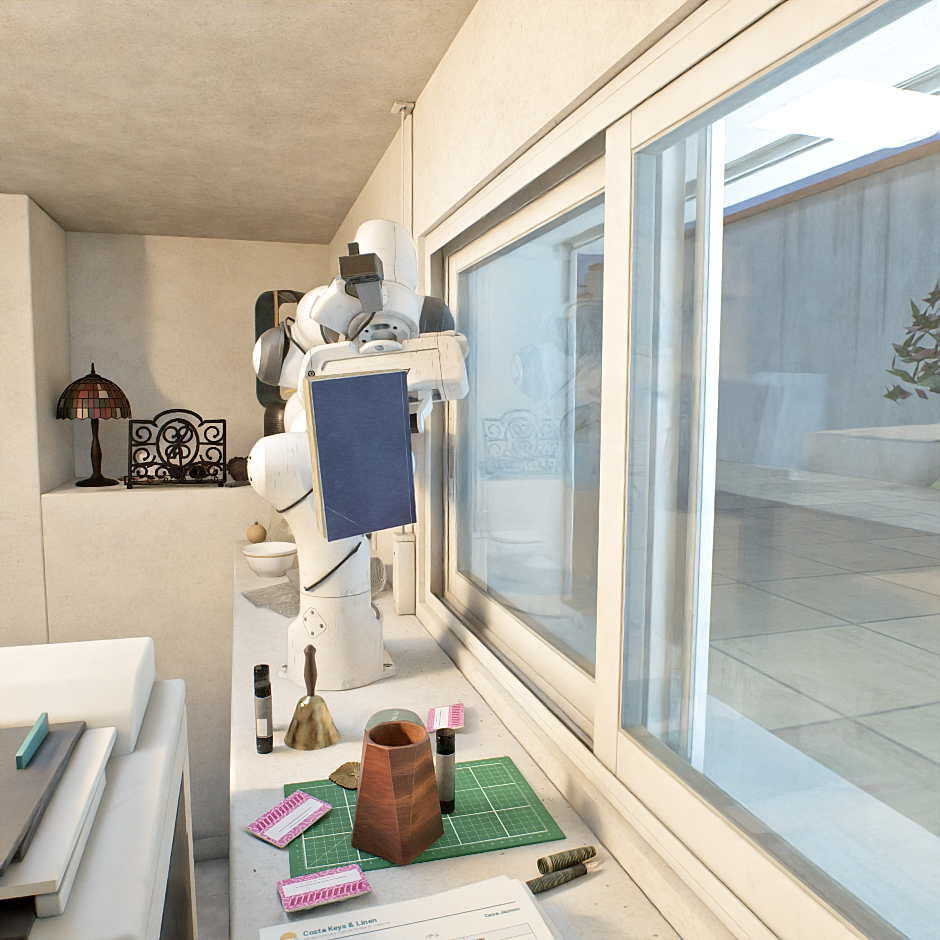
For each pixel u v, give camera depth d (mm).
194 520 2280
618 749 749
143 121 1529
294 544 1909
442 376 869
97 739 613
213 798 2373
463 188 1151
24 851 444
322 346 899
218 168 1855
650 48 649
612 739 761
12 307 2082
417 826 709
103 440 2639
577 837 751
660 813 674
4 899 434
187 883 741
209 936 2031
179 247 2654
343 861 705
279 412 2519
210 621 2321
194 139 1642
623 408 724
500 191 1027
